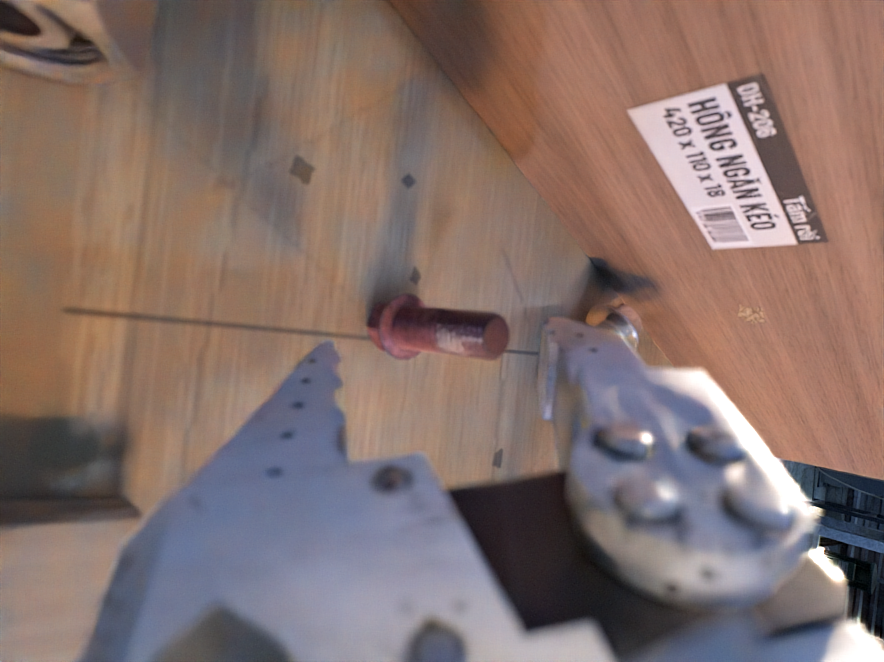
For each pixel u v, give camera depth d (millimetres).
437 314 143
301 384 99
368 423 161
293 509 56
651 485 52
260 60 131
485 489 65
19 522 96
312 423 85
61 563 100
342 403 99
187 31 119
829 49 121
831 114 134
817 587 52
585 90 156
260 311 135
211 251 126
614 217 206
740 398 316
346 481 60
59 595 100
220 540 52
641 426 64
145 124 114
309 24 139
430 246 174
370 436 162
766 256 192
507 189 198
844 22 115
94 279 110
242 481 60
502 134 187
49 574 99
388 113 158
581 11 135
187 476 126
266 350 137
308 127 141
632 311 231
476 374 194
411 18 157
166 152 118
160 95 116
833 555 3516
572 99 161
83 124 107
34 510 99
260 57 131
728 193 171
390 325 152
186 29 119
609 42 140
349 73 148
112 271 112
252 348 134
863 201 155
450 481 188
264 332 136
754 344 252
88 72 95
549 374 119
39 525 98
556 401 118
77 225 107
